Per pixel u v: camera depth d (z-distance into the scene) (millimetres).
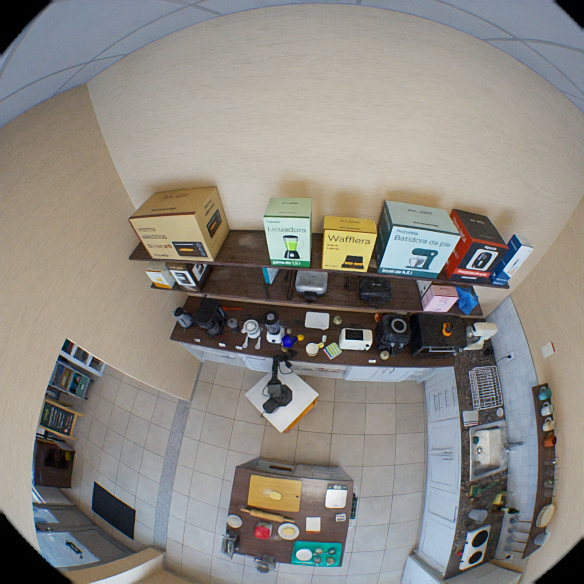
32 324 613
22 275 548
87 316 1060
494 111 639
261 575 990
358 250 1147
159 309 1898
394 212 1068
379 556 1132
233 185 1266
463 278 1193
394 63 623
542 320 1211
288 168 1151
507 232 1191
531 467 764
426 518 1284
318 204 1323
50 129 491
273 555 834
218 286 1711
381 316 2108
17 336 494
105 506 1185
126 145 1005
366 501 1670
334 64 679
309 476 1401
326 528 1009
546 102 426
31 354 578
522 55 271
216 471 1908
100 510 1098
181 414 2326
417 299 1592
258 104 867
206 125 955
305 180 1202
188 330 2126
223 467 1949
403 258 1145
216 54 640
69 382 1901
